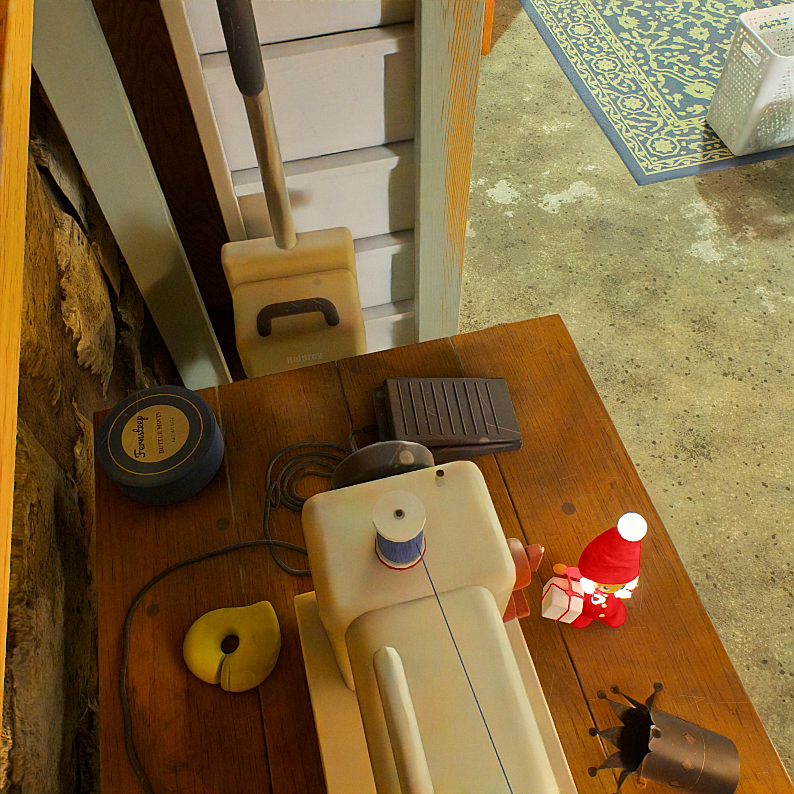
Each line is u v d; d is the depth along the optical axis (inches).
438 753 14.96
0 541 6.94
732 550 58.67
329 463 30.23
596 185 82.89
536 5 103.49
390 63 43.04
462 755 14.93
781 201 80.75
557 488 29.55
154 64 52.42
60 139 44.23
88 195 49.58
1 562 6.87
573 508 29.05
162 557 28.29
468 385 31.11
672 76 93.53
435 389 30.59
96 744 30.33
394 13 40.76
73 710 27.88
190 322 52.18
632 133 87.46
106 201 42.22
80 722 29.17
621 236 78.35
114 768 24.26
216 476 30.19
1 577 6.80
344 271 43.48
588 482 29.67
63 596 29.16
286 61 40.22
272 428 31.42
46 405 33.90
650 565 27.69
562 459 30.28
